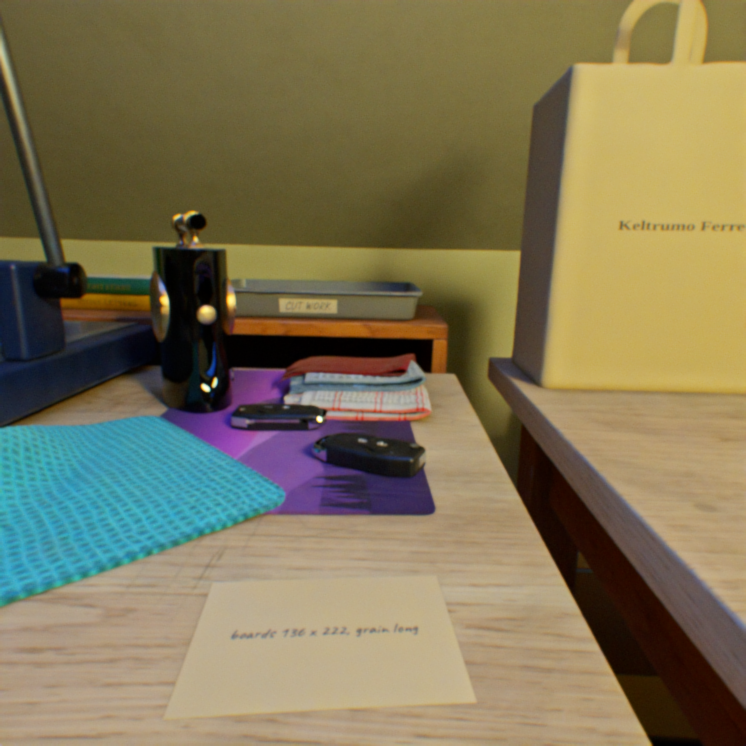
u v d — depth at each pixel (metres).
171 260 0.480
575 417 0.458
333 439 0.397
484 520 0.319
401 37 0.858
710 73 0.490
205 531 0.295
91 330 0.633
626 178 0.510
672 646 0.371
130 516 0.308
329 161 1.108
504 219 1.264
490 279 1.397
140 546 0.280
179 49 0.892
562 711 0.189
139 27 0.861
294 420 0.460
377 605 0.240
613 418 0.458
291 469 0.381
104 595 0.245
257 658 0.208
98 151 1.108
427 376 0.688
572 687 0.199
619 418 0.458
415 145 1.061
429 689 0.196
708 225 0.517
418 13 0.823
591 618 1.196
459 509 0.332
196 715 0.183
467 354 1.442
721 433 0.426
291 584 0.254
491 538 0.300
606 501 0.329
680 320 0.537
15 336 0.460
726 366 0.547
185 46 0.886
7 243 1.405
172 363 0.506
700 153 0.504
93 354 0.565
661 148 0.504
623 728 0.183
